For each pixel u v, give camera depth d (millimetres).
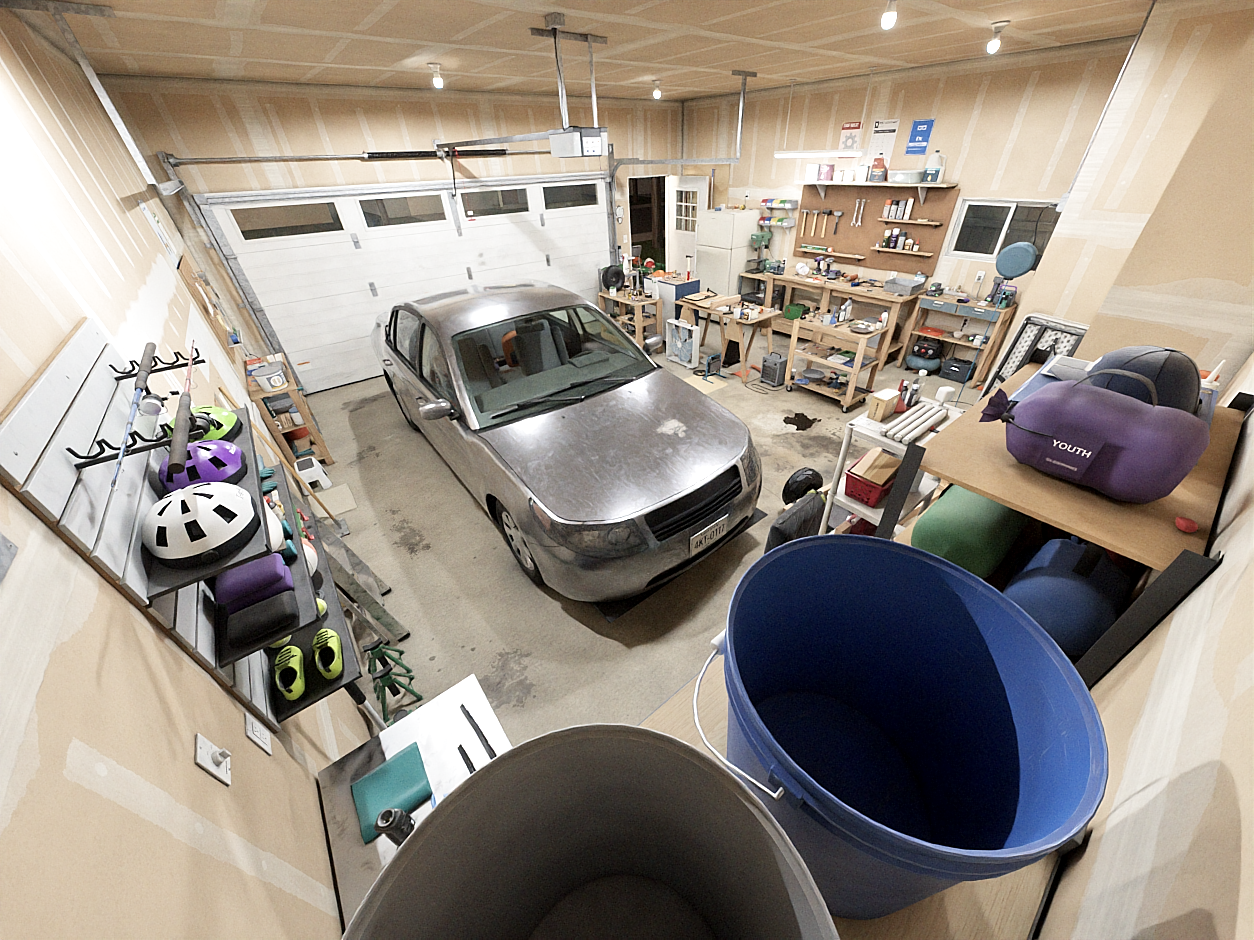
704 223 6780
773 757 344
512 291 3745
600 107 6345
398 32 2847
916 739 556
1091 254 3296
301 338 5297
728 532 3034
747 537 3312
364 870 1181
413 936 300
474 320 3297
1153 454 709
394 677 2489
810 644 598
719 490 2698
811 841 367
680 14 2678
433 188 5435
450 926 337
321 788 1339
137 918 606
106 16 2239
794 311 6681
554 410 3048
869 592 531
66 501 840
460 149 5521
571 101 6075
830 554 513
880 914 440
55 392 976
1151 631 718
